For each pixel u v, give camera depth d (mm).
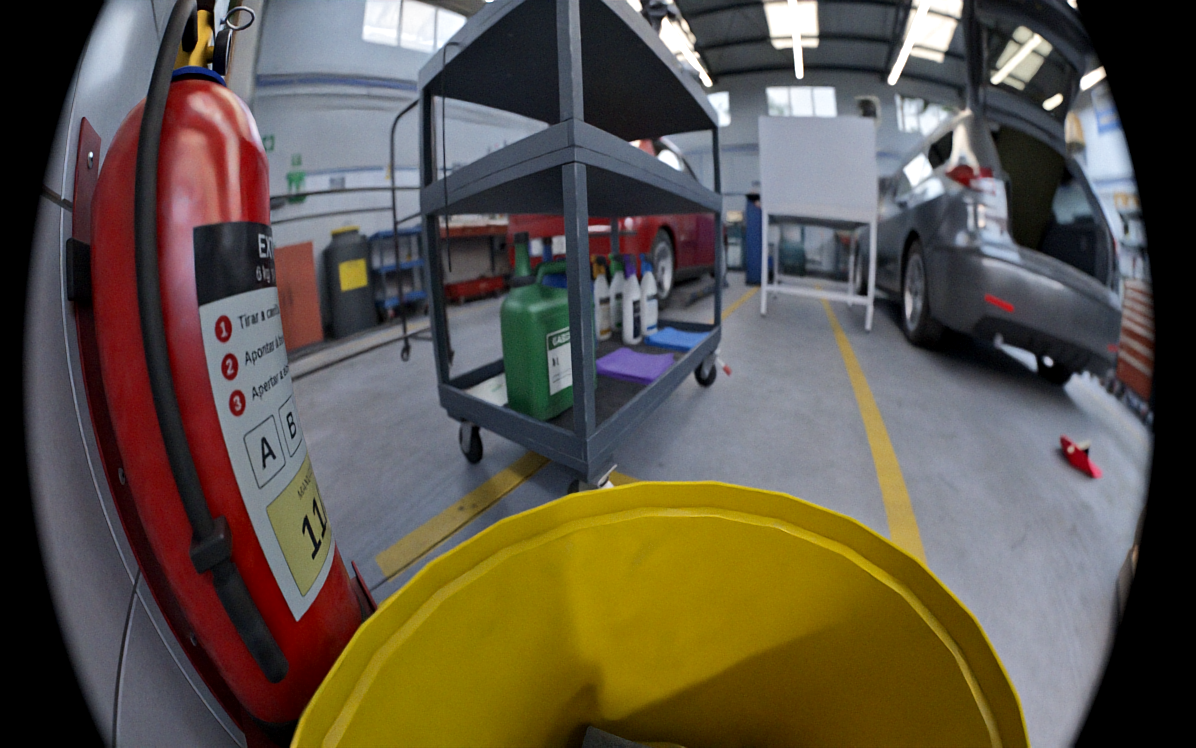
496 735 211
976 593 282
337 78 2570
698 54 5715
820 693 176
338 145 2817
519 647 224
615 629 262
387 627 143
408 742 132
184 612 76
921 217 1404
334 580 186
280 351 161
